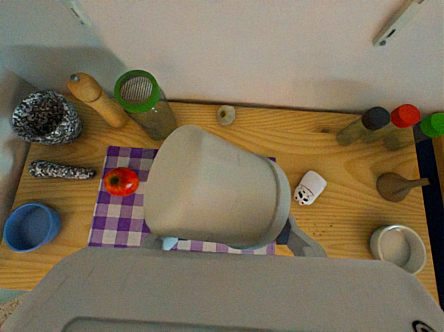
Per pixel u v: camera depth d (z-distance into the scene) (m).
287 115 0.513
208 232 0.117
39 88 0.536
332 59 0.369
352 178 0.478
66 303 0.094
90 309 0.092
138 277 0.105
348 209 0.462
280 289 0.099
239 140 0.497
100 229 0.447
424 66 0.370
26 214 0.447
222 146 0.120
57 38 0.367
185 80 0.459
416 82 0.412
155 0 0.288
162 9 0.300
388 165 0.486
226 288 0.100
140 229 0.447
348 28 0.308
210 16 0.305
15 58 0.428
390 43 0.328
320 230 0.451
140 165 0.480
